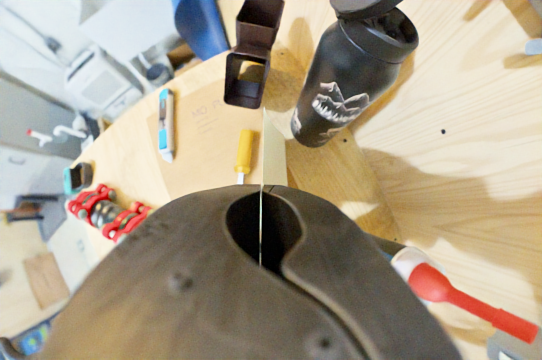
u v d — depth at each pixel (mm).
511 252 85
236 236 65
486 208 112
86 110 1107
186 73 307
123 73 923
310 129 230
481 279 129
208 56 762
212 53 736
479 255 130
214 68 310
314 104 176
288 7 229
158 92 302
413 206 239
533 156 53
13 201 629
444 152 147
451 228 172
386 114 207
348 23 85
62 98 831
